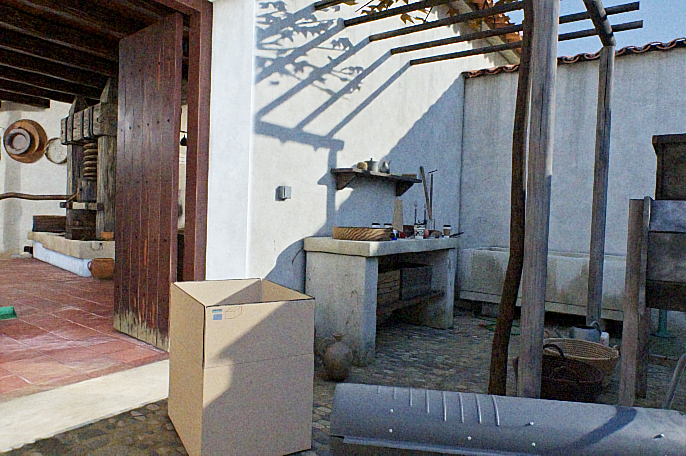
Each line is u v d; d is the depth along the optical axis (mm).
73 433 1977
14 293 4937
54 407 2222
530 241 1986
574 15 3217
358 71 3683
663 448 1125
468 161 5417
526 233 2009
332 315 3092
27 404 2244
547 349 2832
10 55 5862
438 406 1236
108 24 4530
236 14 2863
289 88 3058
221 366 1698
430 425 1206
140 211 3338
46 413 2156
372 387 1316
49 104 8480
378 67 3917
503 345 2287
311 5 3197
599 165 3458
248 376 1754
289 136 3077
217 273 2976
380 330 3921
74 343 3250
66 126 7696
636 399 2580
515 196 2117
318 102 3304
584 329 3258
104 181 6684
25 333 3453
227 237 2918
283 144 3034
